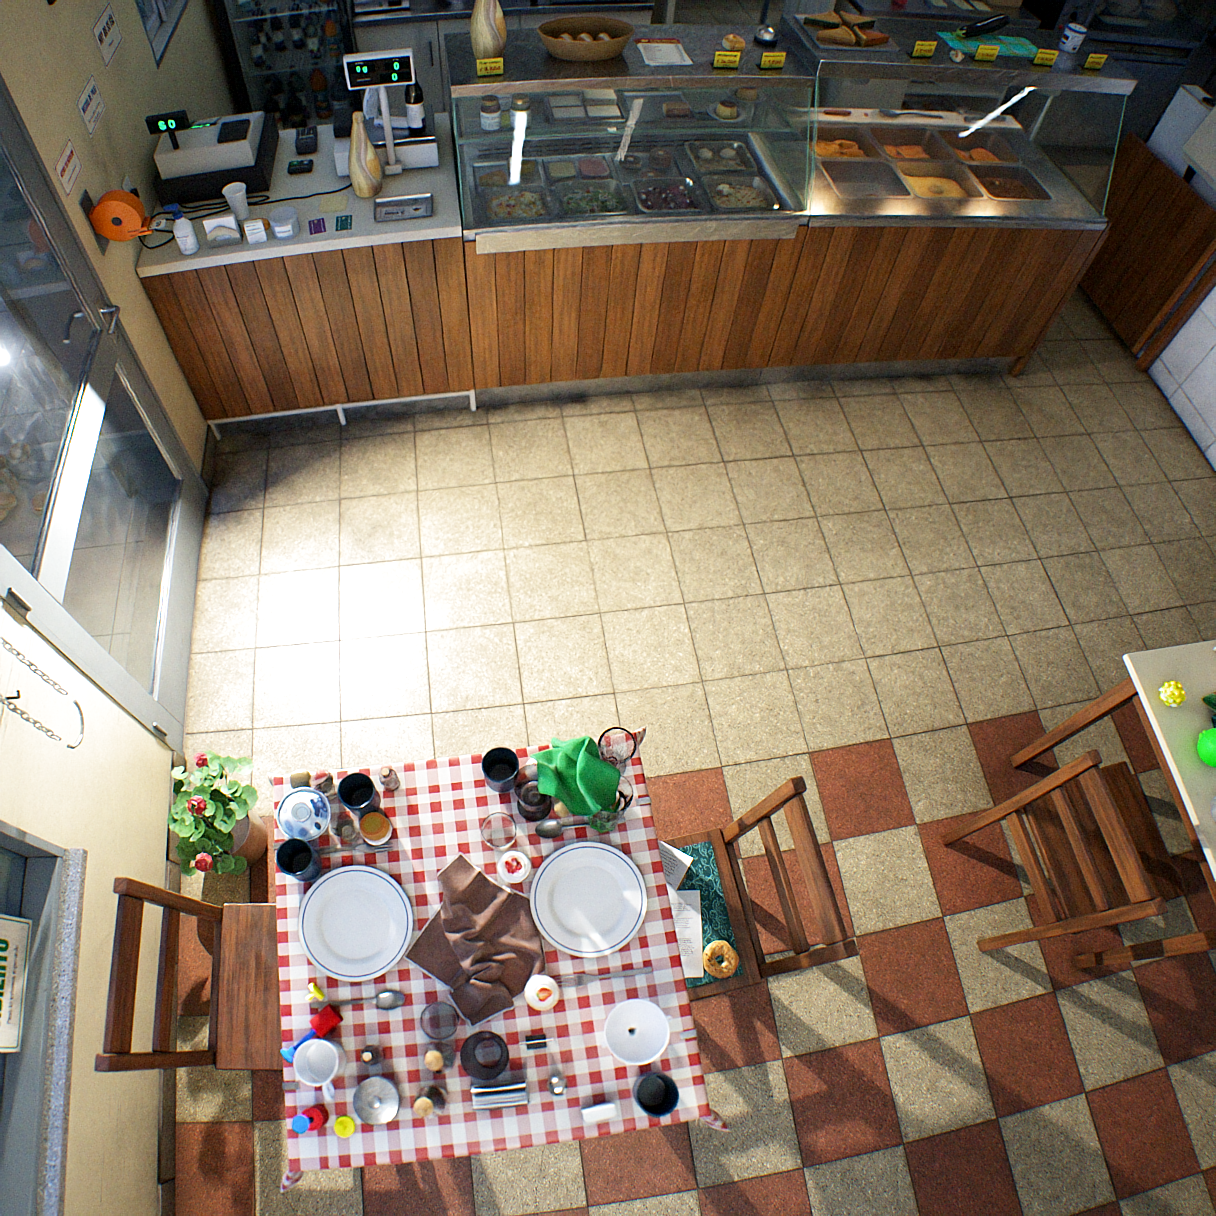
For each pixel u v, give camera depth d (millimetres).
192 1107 1962
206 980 2152
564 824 1680
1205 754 1651
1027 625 2731
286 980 1506
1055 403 3324
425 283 2685
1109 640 2687
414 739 2560
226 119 2657
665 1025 1364
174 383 2790
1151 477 3097
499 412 3284
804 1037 2051
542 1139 1346
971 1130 1884
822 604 2797
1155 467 3127
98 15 2162
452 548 2941
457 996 1486
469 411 3290
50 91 1872
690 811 2421
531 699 2630
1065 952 2125
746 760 2503
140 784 2162
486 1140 1346
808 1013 2086
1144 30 4091
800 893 2273
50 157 1879
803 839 1561
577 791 1614
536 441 3201
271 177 2686
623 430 3227
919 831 2355
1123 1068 1934
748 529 2970
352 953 1530
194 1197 1836
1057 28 3758
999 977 2102
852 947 1409
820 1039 2045
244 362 2878
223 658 2715
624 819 1680
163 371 2684
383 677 2676
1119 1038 1979
